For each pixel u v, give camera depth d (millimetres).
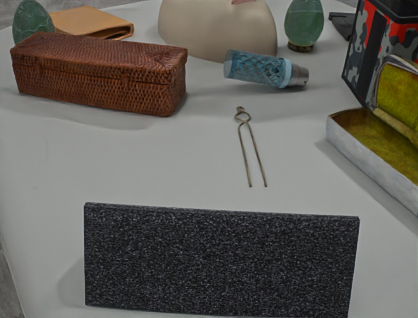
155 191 313
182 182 322
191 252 226
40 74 399
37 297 240
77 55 390
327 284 226
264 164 343
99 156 345
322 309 228
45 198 302
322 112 413
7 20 2383
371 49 394
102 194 308
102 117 393
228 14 477
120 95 390
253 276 227
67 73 391
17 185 313
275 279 227
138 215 224
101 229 225
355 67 438
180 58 387
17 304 890
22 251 267
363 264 262
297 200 310
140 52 394
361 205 307
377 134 374
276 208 302
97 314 228
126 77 375
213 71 477
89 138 365
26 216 288
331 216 222
